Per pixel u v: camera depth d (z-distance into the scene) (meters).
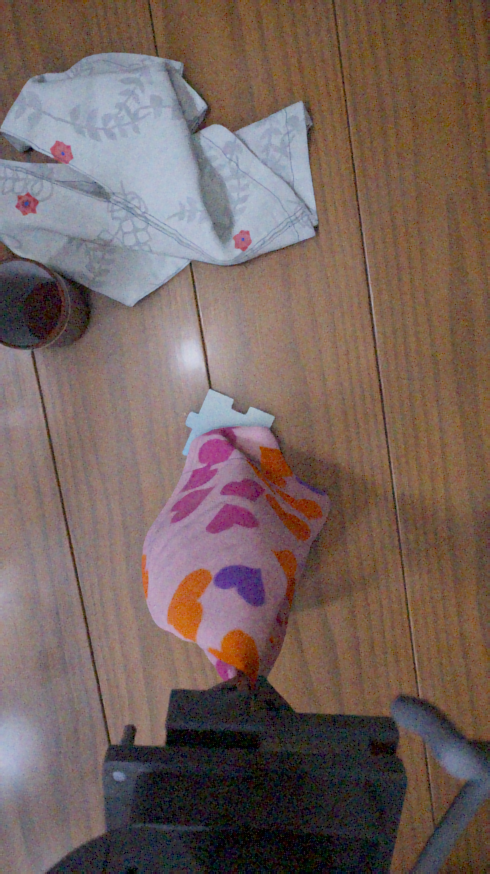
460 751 0.088
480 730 0.617
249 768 0.194
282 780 0.194
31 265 0.477
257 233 0.524
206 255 0.520
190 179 0.497
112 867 0.126
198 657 0.604
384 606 0.599
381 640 0.603
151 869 0.121
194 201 0.498
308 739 0.208
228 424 0.565
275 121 0.521
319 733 0.210
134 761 0.194
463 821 0.155
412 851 0.635
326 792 0.190
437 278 0.557
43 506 0.582
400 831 0.632
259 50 0.529
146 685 0.607
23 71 0.530
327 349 0.564
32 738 0.613
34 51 0.527
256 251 0.532
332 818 0.182
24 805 0.623
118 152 0.513
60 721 0.611
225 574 0.341
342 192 0.546
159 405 0.570
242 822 0.180
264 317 0.560
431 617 0.601
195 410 0.571
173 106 0.499
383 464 0.579
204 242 0.509
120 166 0.514
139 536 0.586
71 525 0.584
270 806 0.185
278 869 0.171
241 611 0.307
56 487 0.579
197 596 0.333
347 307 0.559
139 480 0.579
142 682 0.607
